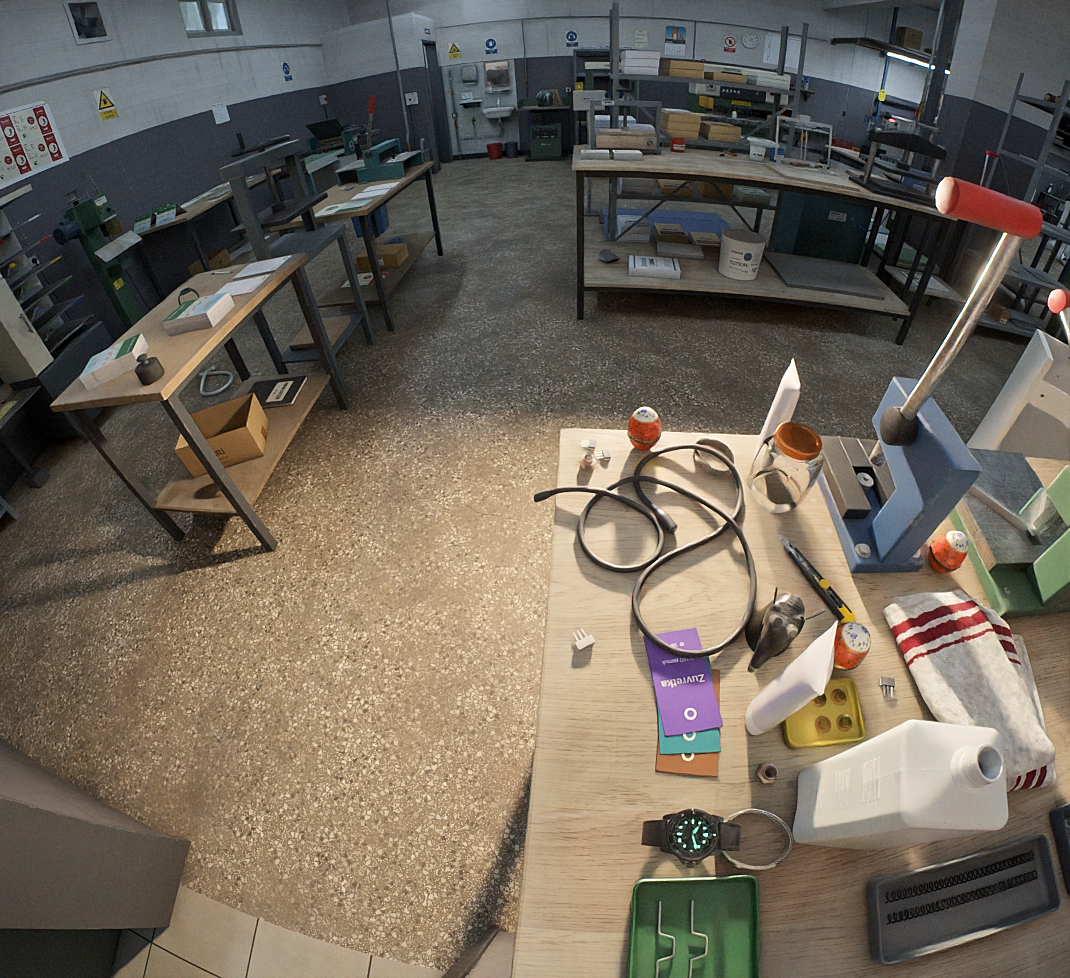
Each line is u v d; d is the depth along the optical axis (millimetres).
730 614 486
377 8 5101
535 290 3002
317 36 4623
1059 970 167
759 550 538
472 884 947
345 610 1500
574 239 3683
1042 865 233
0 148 1555
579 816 365
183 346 1233
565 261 3338
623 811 364
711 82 2163
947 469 367
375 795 1104
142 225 2792
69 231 2104
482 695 1292
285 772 1139
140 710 1242
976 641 388
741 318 2652
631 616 496
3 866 444
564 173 5669
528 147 6864
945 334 2567
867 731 379
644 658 463
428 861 987
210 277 1676
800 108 5635
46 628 1446
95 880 638
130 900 712
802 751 378
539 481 1837
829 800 288
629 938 289
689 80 2178
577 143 6425
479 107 6382
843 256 3004
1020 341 2563
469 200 4869
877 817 220
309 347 2285
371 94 5369
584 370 2325
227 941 800
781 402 543
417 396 2270
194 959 749
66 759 1091
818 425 1967
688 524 573
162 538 1757
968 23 1773
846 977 231
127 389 1103
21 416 2179
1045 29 1434
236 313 1342
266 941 816
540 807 372
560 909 311
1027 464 530
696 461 642
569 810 369
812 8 4359
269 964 775
